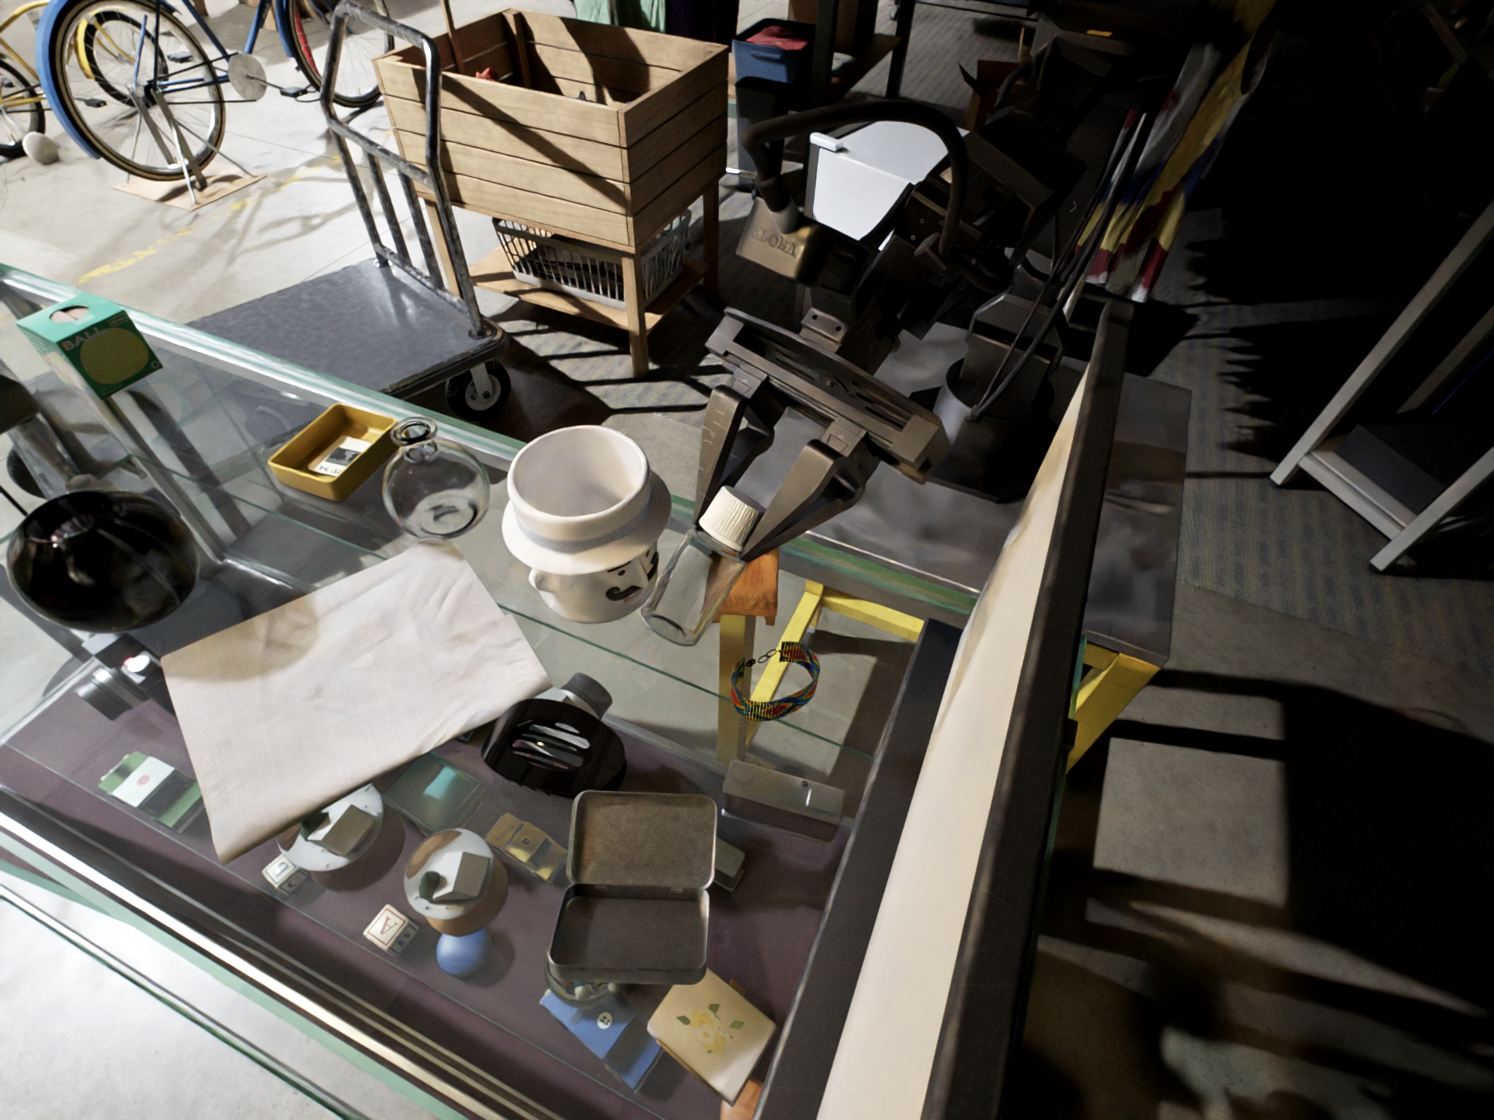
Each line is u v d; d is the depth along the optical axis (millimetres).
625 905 460
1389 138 4096
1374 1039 1262
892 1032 246
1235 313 2808
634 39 2217
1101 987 1298
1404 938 1370
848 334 366
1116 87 510
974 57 4772
